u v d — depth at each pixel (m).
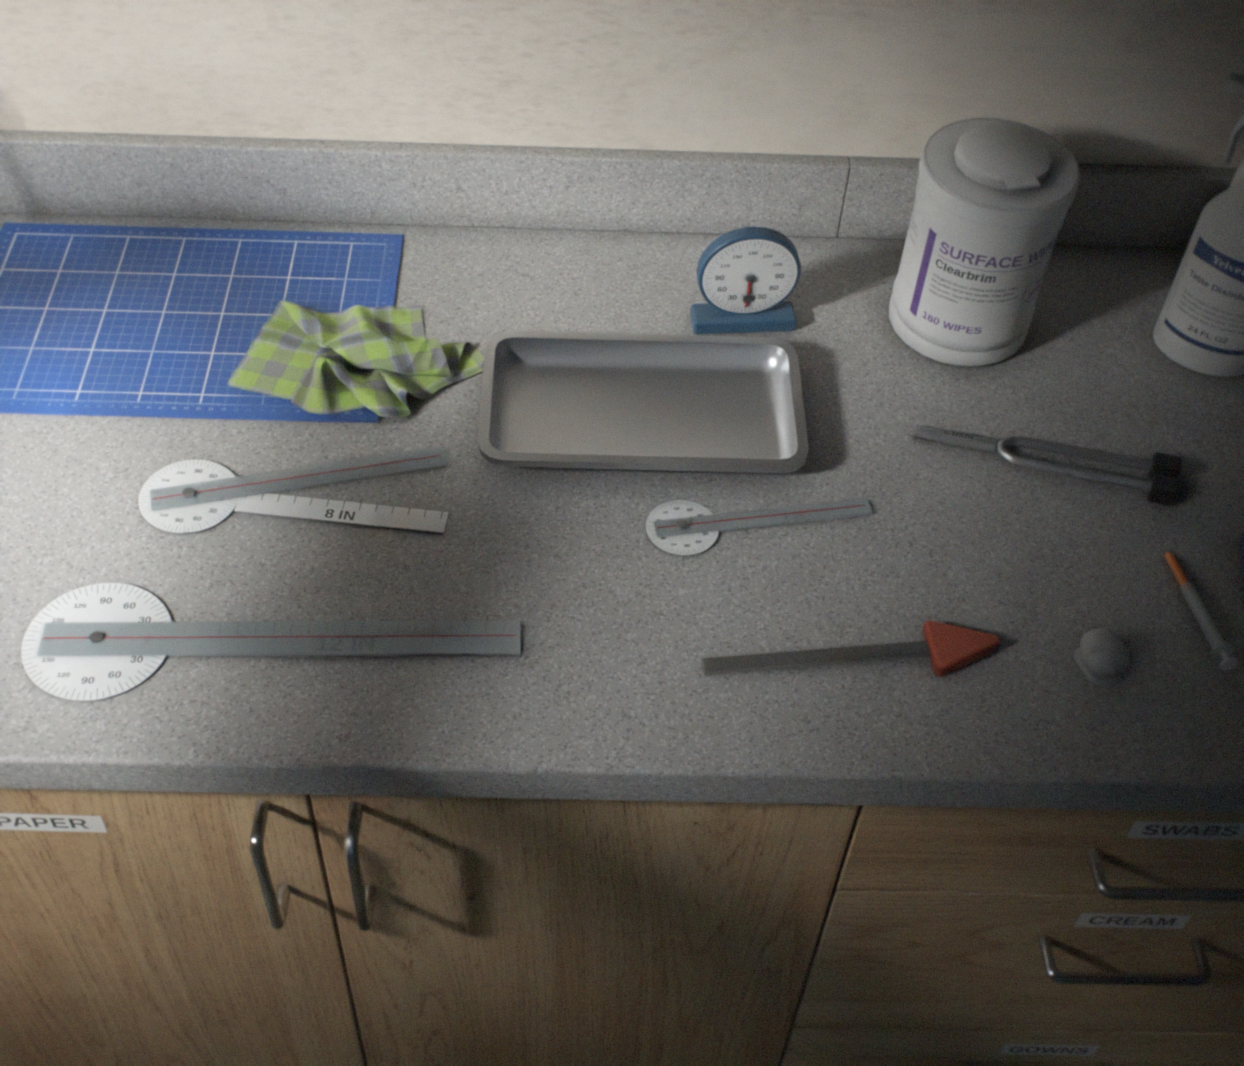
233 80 1.321
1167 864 1.186
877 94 1.331
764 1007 1.388
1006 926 1.266
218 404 1.254
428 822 1.138
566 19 1.277
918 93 1.331
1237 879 1.204
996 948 1.297
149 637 1.096
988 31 1.285
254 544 1.162
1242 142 1.369
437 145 1.366
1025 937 1.281
